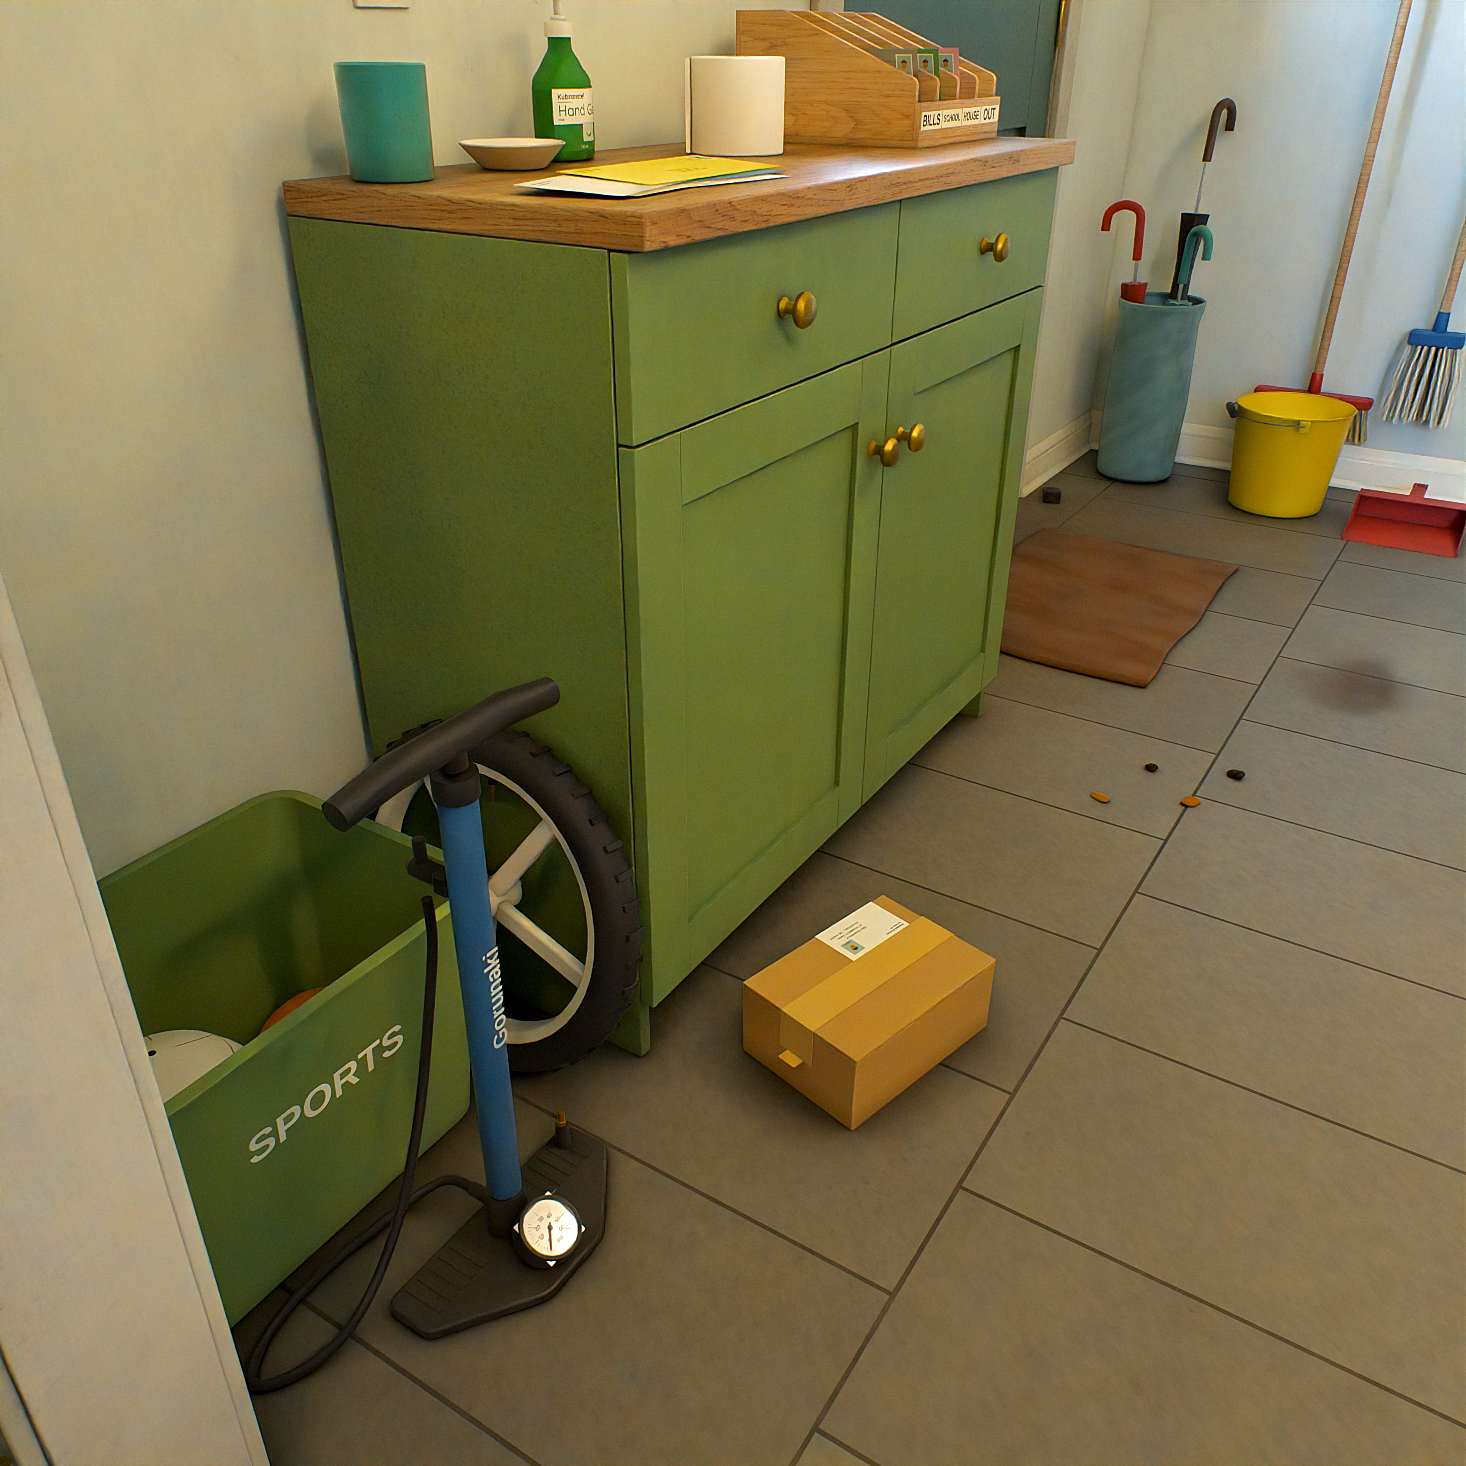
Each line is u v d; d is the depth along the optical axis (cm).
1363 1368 109.7
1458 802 191.2
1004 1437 104.0
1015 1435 104.2
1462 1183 127.4
